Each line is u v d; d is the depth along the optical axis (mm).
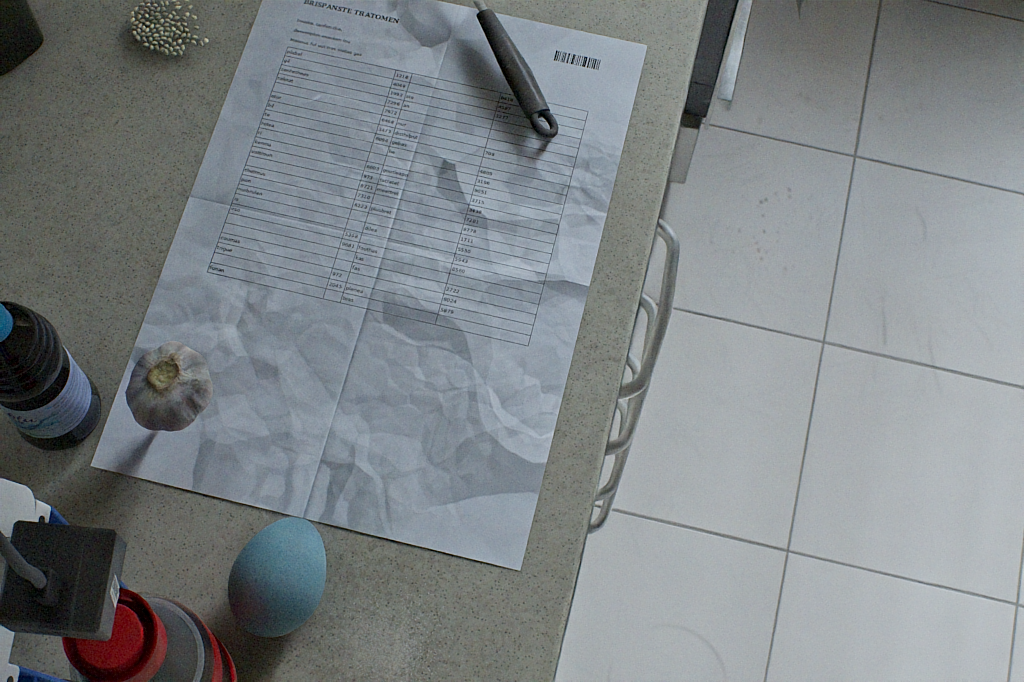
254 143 1061
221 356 997
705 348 1982
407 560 945
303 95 1078
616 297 1020
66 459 967
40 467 964
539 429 981
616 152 1064
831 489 1909
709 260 2033
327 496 960
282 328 1006
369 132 1067
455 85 1084
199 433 975
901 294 2019
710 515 1892
